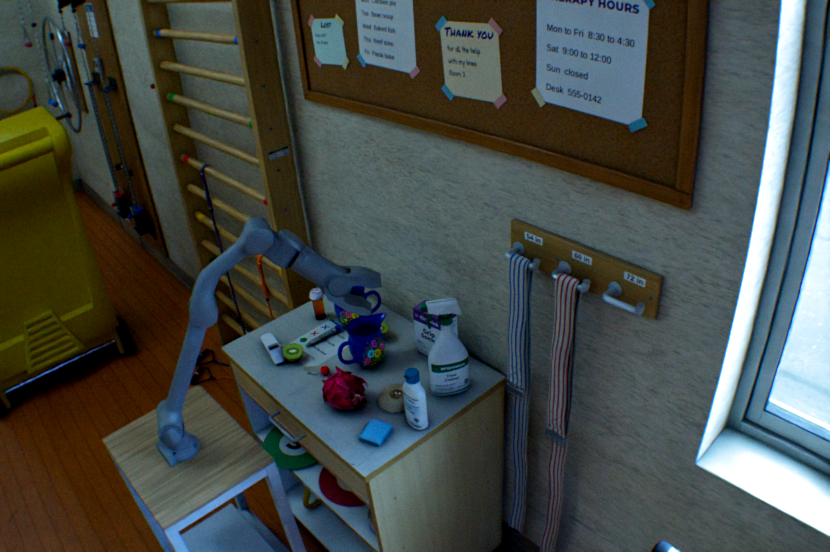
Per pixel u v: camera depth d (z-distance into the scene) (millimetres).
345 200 1970
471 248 1607
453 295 1747
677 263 1156
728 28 888
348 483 1565
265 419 2080
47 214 2629
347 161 1872
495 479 1863
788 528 1159
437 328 1685
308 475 1895
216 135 2537
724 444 1333
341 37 1626
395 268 1913
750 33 864
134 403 2857
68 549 2117
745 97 918
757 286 1151
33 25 2428
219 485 1510
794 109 987
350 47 1618
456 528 1815
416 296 1889
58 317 2832
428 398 1633
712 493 1299
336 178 1957
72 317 2870
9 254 2567
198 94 2521
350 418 1590
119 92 3345
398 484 1527
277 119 1966
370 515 1689
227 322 3083
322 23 1662
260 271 2430
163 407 1554
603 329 1374
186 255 3550
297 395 1679
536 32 1167
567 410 1499
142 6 2311
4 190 2452
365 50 1576
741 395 1323
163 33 2303
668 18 950
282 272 2222
